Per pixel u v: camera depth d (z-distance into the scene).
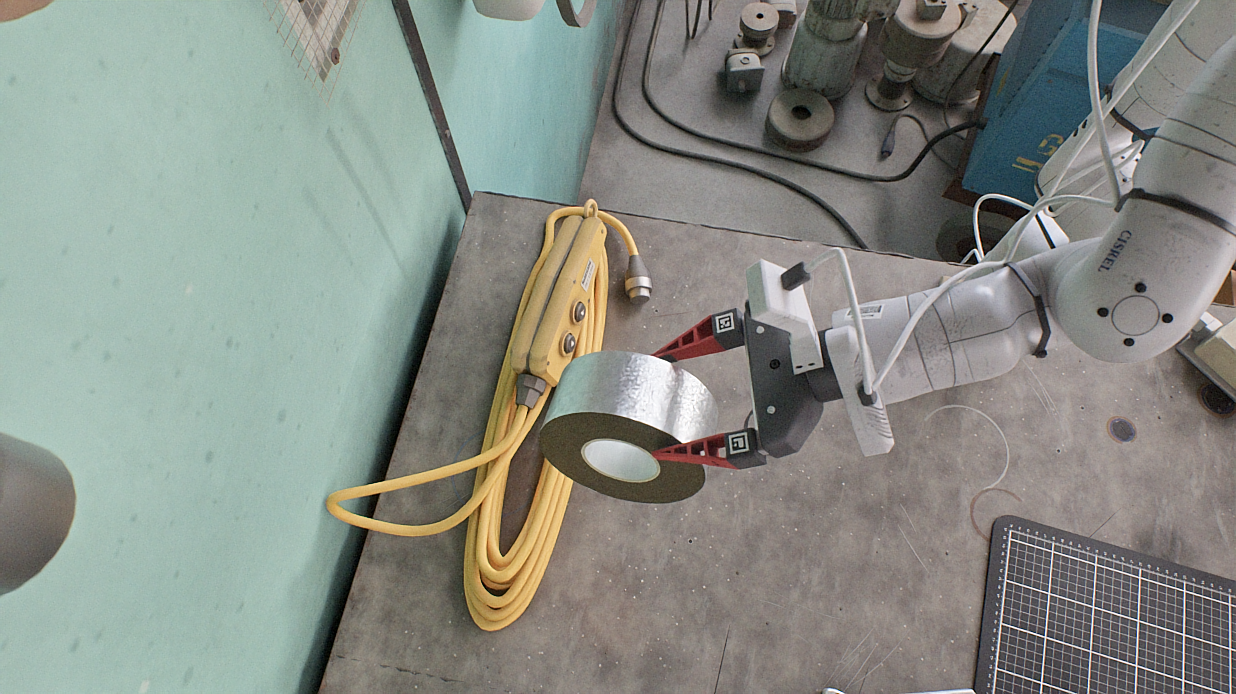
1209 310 1.015
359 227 0.819
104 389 0.489
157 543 0.568
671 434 0.590
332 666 0.852
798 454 0.943
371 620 0.871
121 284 0.488
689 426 0.606
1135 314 0.431
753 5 2.372
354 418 0.890
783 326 0.461
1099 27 1.411
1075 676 0.836
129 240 0.489
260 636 0.751
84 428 0.477
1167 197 0.425
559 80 1.703
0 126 0.387
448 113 1.032
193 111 0.528
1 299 0.404
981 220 1.926
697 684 0.840
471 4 1.051
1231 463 0.932
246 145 0.595
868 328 0.513
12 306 0.412
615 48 2.458
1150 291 0.428
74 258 0.447
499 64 1.228
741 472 0.935
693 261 1.055
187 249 0.546
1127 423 0.954
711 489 0.927
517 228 1.080
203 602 0.642
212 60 0.539
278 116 0.632
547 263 0.948
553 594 0.880
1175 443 0.943
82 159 0.441
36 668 0.471
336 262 0.779
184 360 0.564
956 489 0.923
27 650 0.462
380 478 1.007
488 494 0.881
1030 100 1.605
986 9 2.227
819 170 2.258
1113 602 0.866
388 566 0.895
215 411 0.613
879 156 2.276
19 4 0.342
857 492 0.923
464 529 0.911
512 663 0.851
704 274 1.047
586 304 0.968
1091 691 0.830
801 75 2.310
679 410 0.605
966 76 2.247
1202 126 0.417
